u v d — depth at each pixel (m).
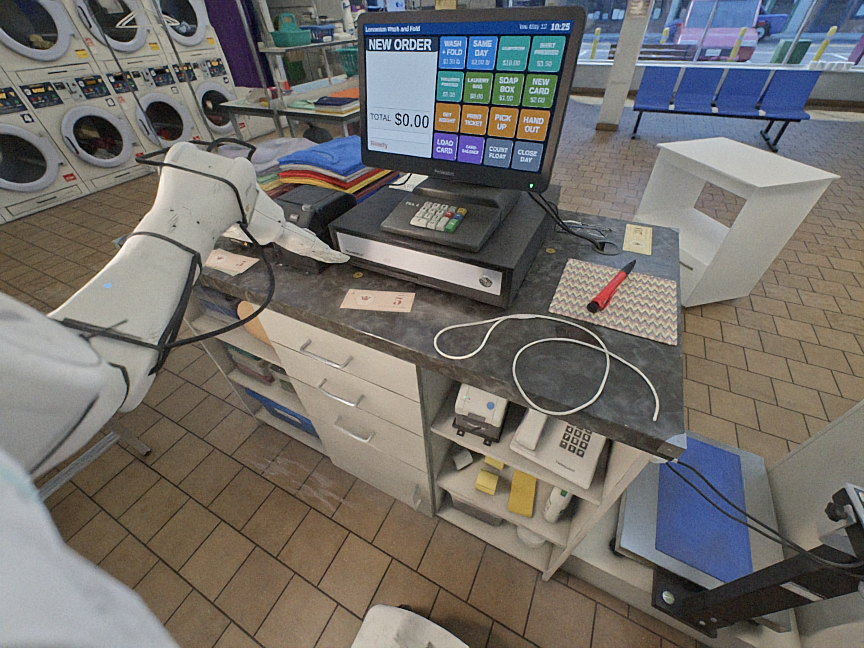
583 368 0.612
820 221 3.133
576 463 0.788
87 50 3.762
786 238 2.017
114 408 0.296
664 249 0.892
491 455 0.844
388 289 0.799
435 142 0.694
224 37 2.984
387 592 1.235
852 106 6.163
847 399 1.761
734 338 2.097
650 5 4.442
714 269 2.061
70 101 3.757
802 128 5.293
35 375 0.132
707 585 0.970
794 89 4.393
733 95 4.659
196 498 1.494
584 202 3.566
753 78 4.507
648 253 0.878
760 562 1.006
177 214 0.431
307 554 1.328
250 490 1.512
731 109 4.534
